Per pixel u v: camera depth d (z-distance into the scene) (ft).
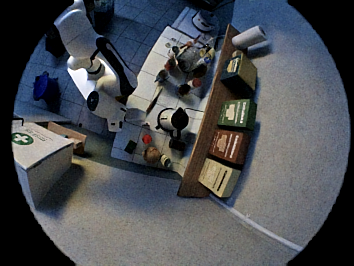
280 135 1.311
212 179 1.611
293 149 1.085
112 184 1.509
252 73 1.633
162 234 0.907
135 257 0.514
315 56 0.716
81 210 0.721
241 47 1.915
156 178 2.427
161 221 1.123
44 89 2.263
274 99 1.497
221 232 1.101
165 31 2.747
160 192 1.862
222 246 0.834
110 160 2.385
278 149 1.289
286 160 1.137
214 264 0.567
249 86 1.628
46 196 0.513
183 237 0.932
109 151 2.961
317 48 0.618
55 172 0.798
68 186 0.904
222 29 3.561
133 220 0.976
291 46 1.136
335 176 0.417
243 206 1.441
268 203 1.133
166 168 3.232
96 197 1.049
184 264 0.557
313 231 0.348
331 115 0.605
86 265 0.210
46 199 0.484
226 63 1.836
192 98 3.342
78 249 0.304
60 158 0.932
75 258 0.205
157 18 4.872
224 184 1.403
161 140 3.097
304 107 1.015
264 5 1.543
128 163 2.691
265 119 1.595
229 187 1.417
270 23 1.509
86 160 1.803
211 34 3.410
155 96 2.911
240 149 1.409
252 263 0.500
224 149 1.610
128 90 1.305
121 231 0.749
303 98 1.033
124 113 1.616
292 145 1.112
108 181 1.534
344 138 0.385
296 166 0.983
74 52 0.687
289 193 0.937
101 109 1.181
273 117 1.471
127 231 0.783
